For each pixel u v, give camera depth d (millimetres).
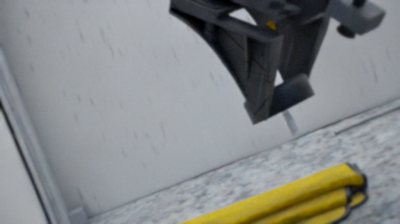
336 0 769
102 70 1159
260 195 898
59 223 1160
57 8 1146
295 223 822
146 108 1168
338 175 864
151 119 1170
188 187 1139
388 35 1177
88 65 1157
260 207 856
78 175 1174
